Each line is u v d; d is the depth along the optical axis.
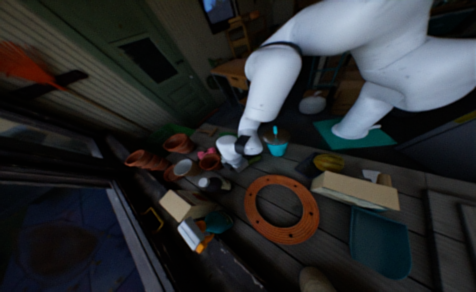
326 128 0.552
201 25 1.821
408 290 0.241
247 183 0.494
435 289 0.234
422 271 0.250
